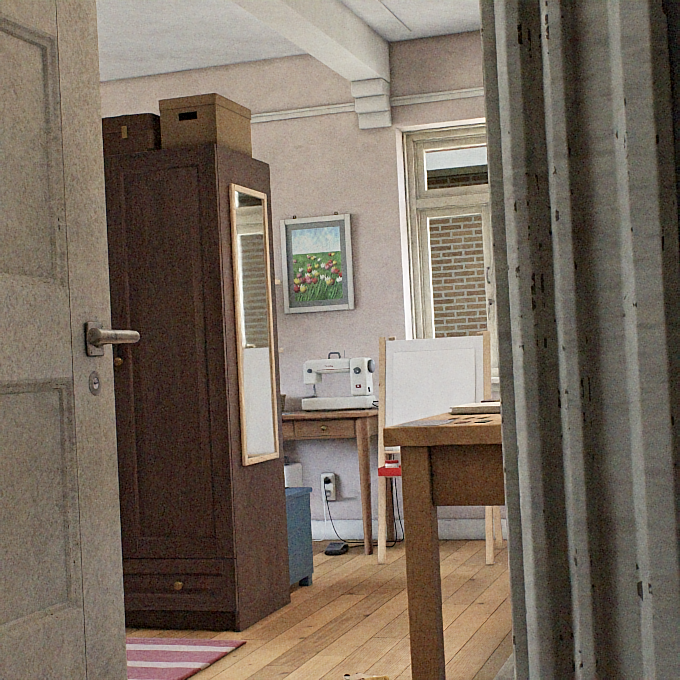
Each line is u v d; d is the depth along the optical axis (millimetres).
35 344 1541
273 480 4915
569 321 612
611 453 607
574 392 611
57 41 1633
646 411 595
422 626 2475
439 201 6753
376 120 6641
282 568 4958
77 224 1656
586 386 611
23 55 1575
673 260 592
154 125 4738
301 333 6831
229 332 4567
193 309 4558
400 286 6647
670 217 593
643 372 595
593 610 607
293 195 6848
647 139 594
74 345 1631
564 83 612
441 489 2484
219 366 4522
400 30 6437
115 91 7210
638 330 596
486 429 2413
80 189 1669
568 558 617
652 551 594
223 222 4569
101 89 7240
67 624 1578
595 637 607
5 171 1522
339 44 5810
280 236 6873
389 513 6571
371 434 6307
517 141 622
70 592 1608
